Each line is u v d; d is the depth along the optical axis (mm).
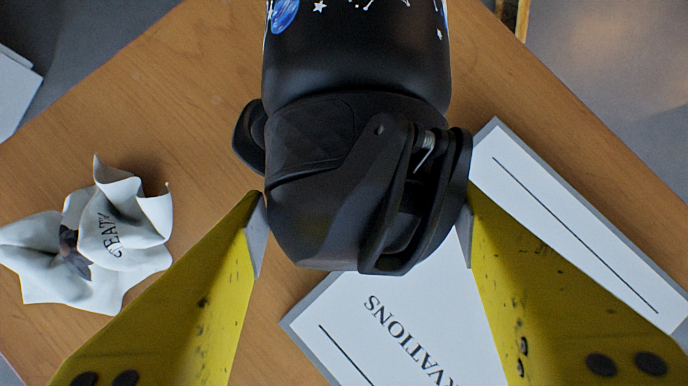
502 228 115
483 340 408
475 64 485
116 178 433
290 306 445
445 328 410
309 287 448
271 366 436
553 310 86
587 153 473
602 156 473
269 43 152
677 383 71
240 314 121
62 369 83
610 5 1496
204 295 100
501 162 438
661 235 462
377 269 130
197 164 463
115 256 381
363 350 408
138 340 88
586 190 467
